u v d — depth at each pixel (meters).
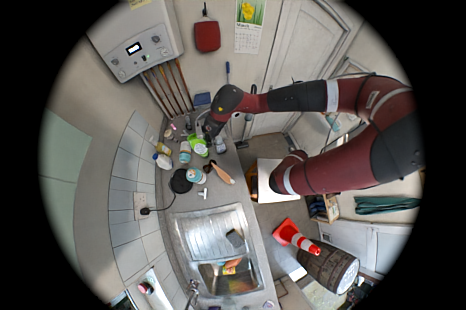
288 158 0.368
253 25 0.222
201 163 0.598
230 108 0.250
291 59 0.474
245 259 0.475
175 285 0.179
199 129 0.348
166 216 0.445
